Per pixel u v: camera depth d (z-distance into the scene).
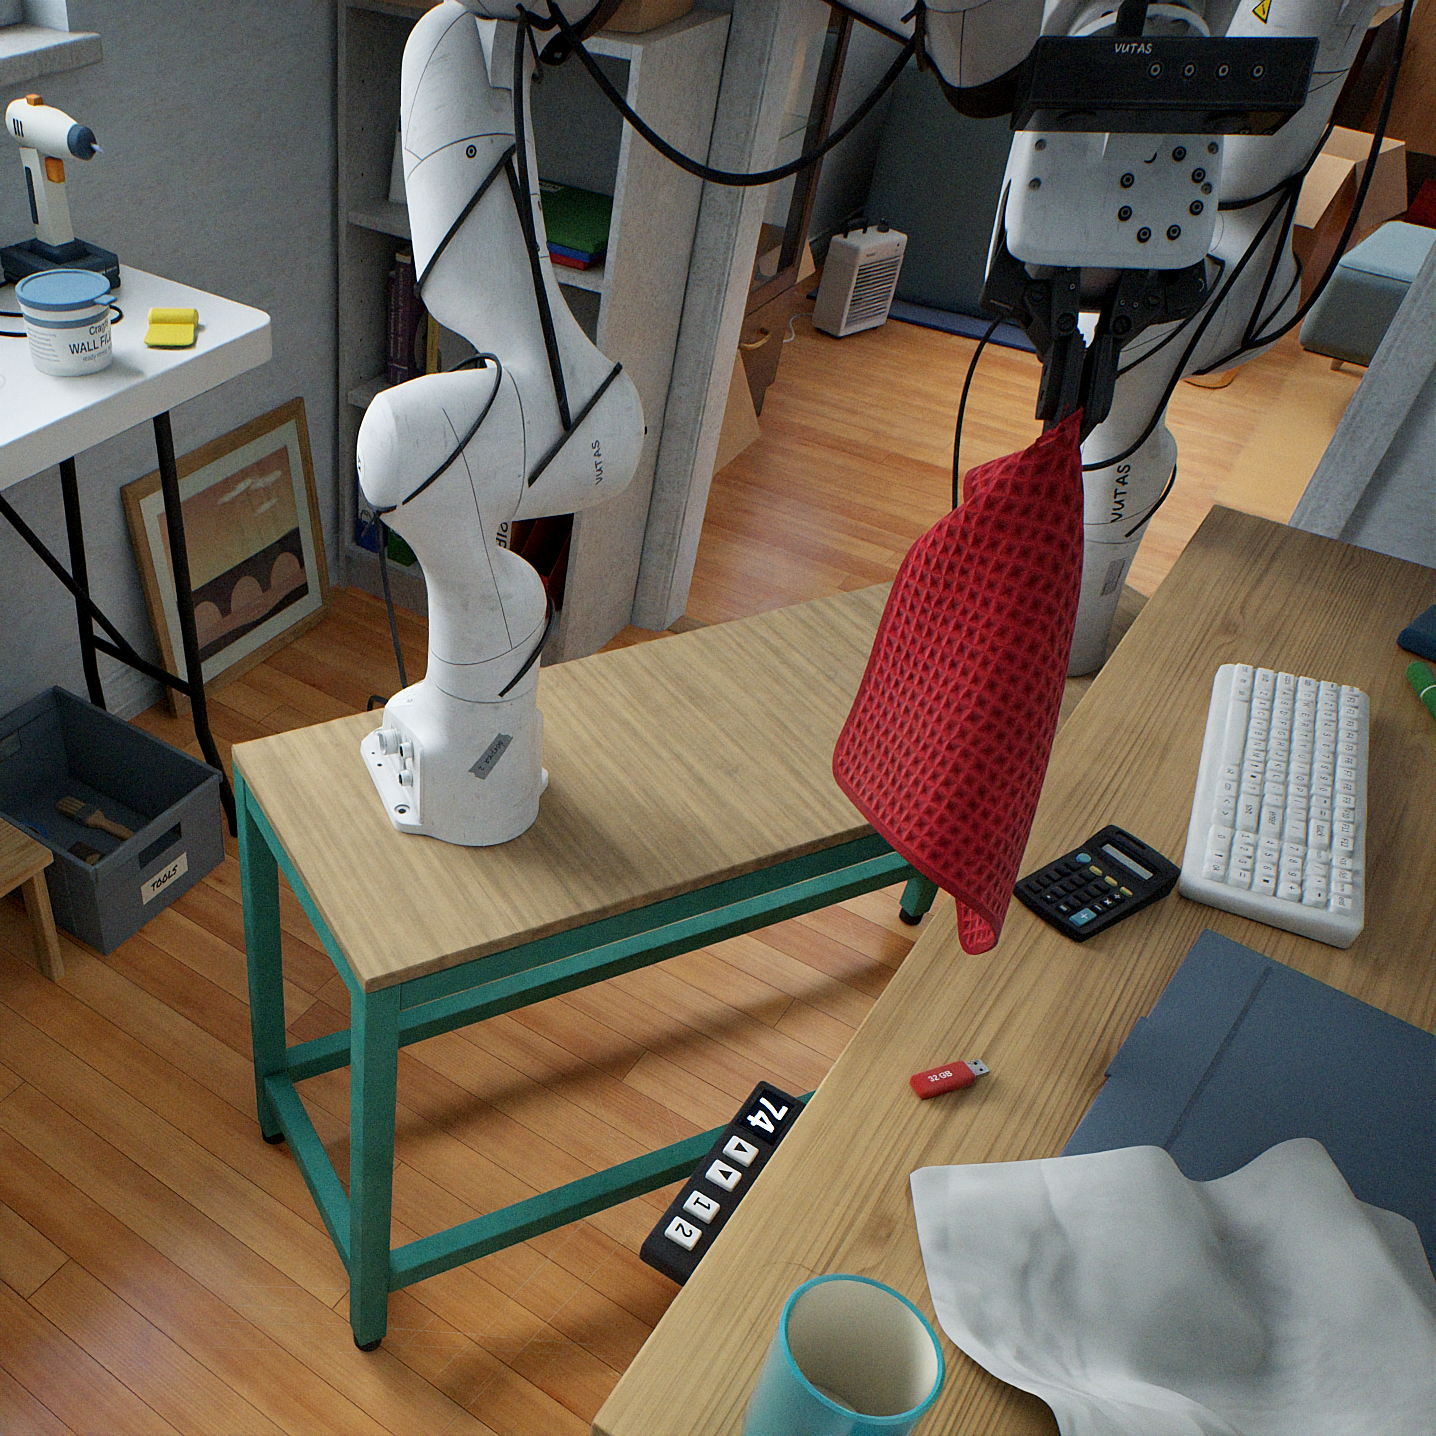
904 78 3.639
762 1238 0.790
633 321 2.195
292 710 2.516
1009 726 0.727
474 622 1.131
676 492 2.520
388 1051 1.232
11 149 1.805
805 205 3.063
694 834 1.296
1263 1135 0.817
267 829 1.345
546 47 1.028
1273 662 1.225
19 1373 1.578
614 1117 1.852
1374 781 1.103
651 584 2.661
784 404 3.492
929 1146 0.838
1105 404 0.656
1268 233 1.202
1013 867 0.776
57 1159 1.793
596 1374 1.584
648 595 2.679
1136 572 2.906
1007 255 0.664
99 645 2.152
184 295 1.775
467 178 0.990
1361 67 4.593
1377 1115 0.829
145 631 2.441
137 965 2.047
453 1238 1.541
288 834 1.289
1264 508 3.118
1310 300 1.121
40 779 2.307
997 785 0.740
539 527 2.547
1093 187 0.640
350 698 2.546
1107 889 0.983
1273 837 1.023
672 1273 0.815
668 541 2.588
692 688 1.469
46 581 2.194
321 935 1.258
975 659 0.726
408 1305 1.645
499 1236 1.548
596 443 1.044
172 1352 1.598
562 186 2.284
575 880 1.247
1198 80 0.588
